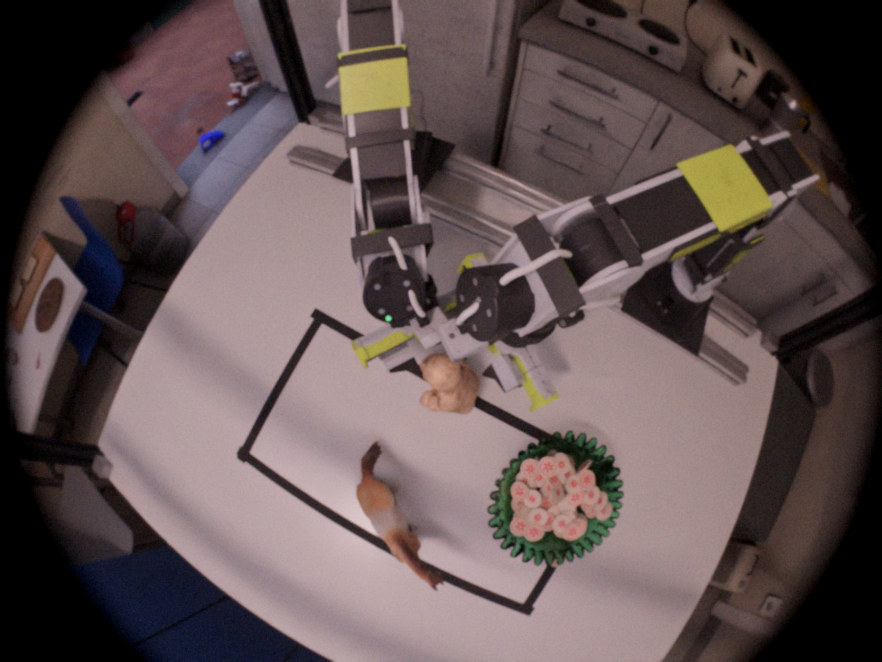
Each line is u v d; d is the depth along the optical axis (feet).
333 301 2.358
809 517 3.200
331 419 2.172
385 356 1.683
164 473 2.031
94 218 4.008
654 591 1.891
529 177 5.162
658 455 2.135
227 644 2.486
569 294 0.908
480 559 1.976
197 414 2.149
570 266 1.008
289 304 2.350
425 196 2.428
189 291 2.370
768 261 3.767
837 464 3.092
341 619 1.847
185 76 7.003
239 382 2.213
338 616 1.852
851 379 3.368
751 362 2.302
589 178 4.576
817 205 2.483
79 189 3.441
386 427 2.168
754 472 3.332
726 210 0.843
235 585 1.863
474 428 2.175
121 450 2.047
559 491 1.886
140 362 2.224
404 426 2.171
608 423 2.188
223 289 2.374
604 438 2.165
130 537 2.878
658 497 2.064
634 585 1.910
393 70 1.098
